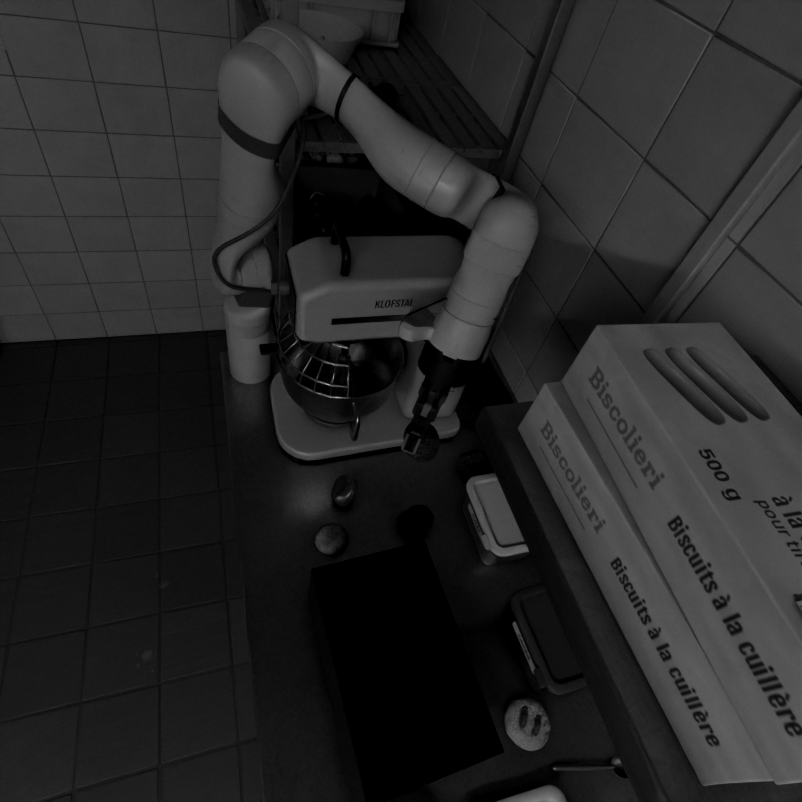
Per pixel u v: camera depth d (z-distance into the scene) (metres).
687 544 0.339
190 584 1.714
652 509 0.368
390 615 0.875
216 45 1.571
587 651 0.401
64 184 1.767
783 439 0.365
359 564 0.798
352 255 0.827
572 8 0.826
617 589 0.404
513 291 0.639
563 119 0.883
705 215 0.648
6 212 1.789
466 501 1.012
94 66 1.533
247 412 1.103
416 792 0.737
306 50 0.562
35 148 1.660
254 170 0.652
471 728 0.736
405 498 1.036
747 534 0.308
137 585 1.684
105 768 1.383
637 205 0.748
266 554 0.918
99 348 2.270
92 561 1.709
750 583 0.296
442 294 0.845
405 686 0.810
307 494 1.005
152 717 1.470
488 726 0.682
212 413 2.158
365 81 1.125
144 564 1.730
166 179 1.843
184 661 1.571
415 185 0.578
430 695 0.808
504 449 0.500
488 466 1.075
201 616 1.658
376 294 0.807
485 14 1.085
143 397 2.147
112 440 1.999
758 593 0.292
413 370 1.024
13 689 1.458
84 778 1.364
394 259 0.839
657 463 0.360
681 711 0.356
